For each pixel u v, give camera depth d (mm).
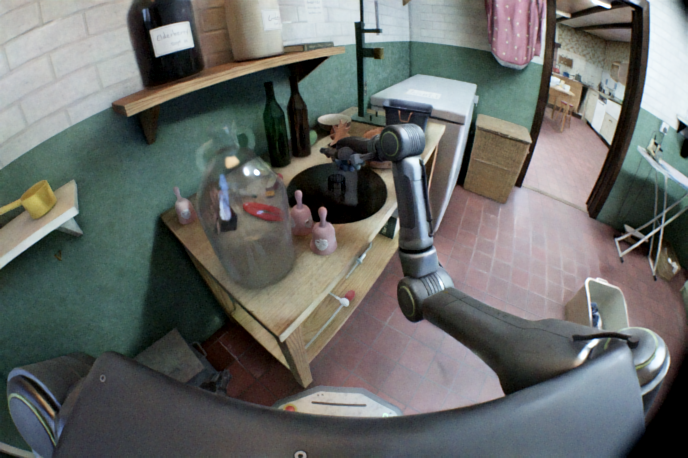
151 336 813
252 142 928
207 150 794
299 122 1089
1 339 315
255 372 917
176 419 71
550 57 966
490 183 1551
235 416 75
